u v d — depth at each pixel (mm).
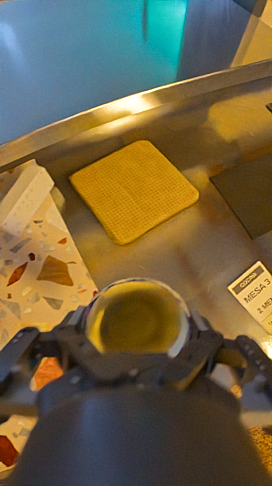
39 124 287
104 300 188
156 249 409
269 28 342
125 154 441
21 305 386
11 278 398
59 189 443
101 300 179
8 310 384
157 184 422
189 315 164
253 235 409
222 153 457
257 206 423
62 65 319
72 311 177
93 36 339
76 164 457
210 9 359
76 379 94
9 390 91
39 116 291
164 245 410
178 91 319
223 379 350
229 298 384
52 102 297
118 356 115
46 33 346
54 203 433
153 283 171
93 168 435
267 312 375
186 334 160
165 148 462
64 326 139
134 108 320
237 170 444
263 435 1051
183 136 470
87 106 293
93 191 421
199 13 355
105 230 420
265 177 439
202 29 340
